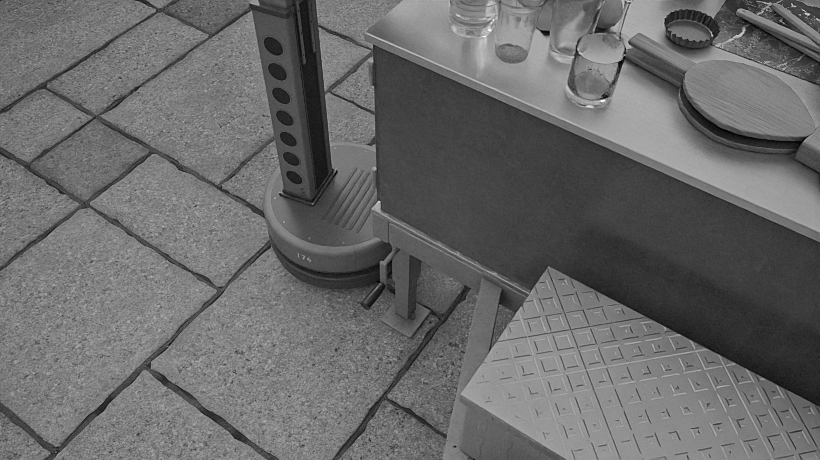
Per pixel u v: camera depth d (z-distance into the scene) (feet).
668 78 3.994
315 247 6.446
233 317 6.799
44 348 6.552
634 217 4.033
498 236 4.880
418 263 6.144
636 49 4.138
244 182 7.892
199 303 6.894
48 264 7.142
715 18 4.407
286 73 5.595
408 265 5.984
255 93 8.827
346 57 9.308
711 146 3.701
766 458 3.643
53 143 8.212
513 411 3.776
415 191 5.095
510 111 4.046
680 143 3.710
